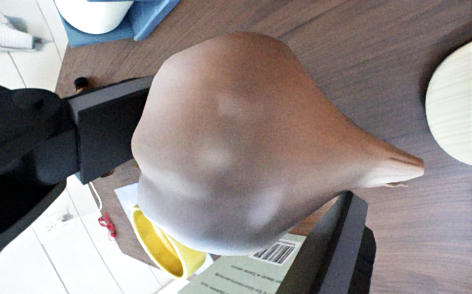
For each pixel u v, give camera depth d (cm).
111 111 5.6
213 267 24.9
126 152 7.0
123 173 52.5
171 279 94.9
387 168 5.9
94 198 81.2
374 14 15.6
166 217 5.3
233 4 22.5
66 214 74.5
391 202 19.3
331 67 19.1
